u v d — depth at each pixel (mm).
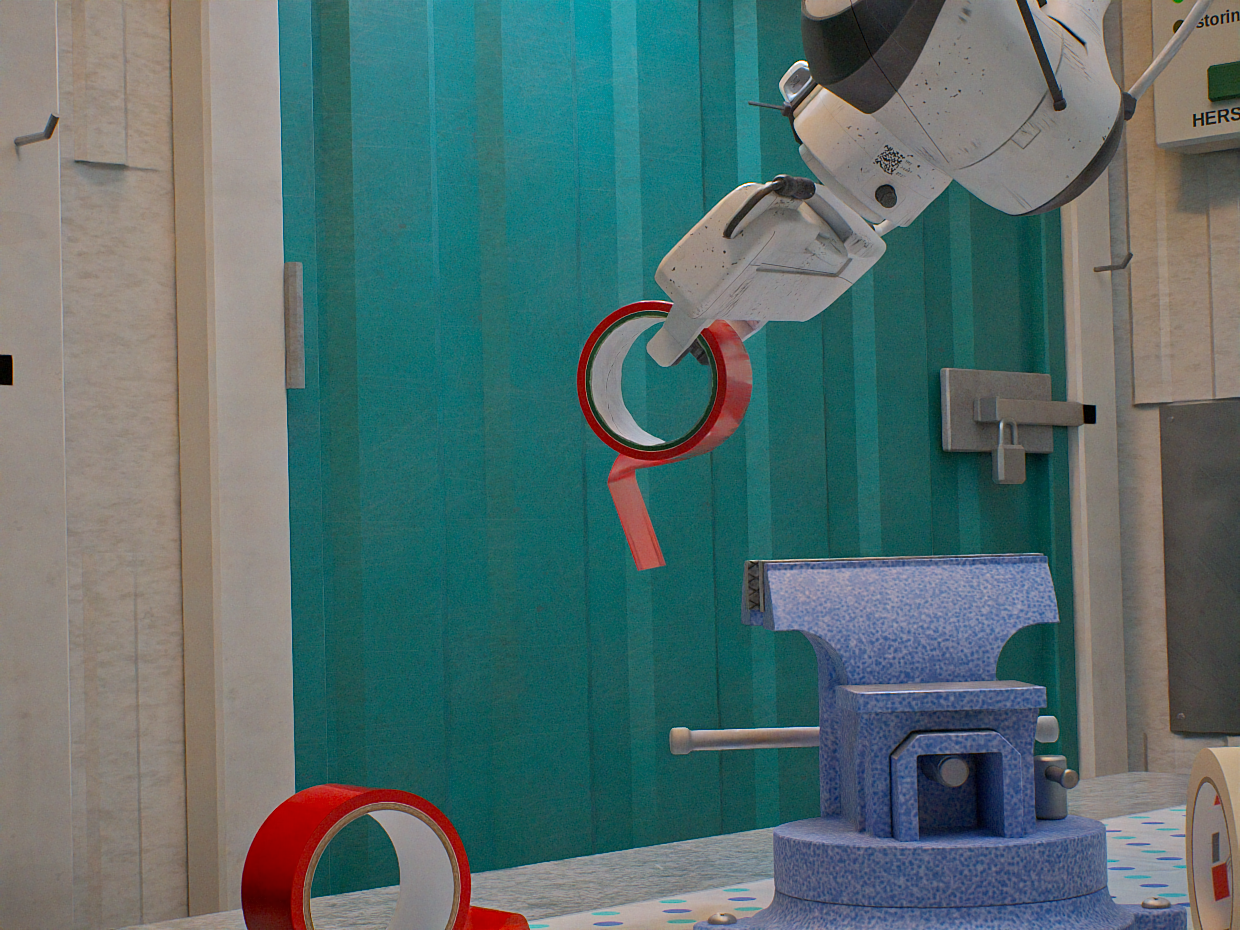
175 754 1776
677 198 2160
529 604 2007
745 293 1399
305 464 1836
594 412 1468
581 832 2039
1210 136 2547
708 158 2210
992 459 2445
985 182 1307
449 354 1971
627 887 1417
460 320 1982
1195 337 2634
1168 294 2656
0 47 1646
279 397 1805
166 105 1795
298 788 1818
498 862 1984
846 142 1384
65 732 1660
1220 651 2602
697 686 2151
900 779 1126
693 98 2181
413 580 1917
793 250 1400
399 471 1911
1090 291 2600
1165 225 2658
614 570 2099
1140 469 2678
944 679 1215
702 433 1445
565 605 2037
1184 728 2629
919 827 1177
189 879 1774
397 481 1909
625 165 2123
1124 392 2691
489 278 2002
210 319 1766
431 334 1942
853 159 1383
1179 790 1879
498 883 1449
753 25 2248
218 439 1763
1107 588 2599
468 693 1970
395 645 1900
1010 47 1264
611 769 2086
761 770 2222
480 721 1978
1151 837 1581
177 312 1789
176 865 1773
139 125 1776
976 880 1105
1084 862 1132
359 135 1896
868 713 1142
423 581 1924
